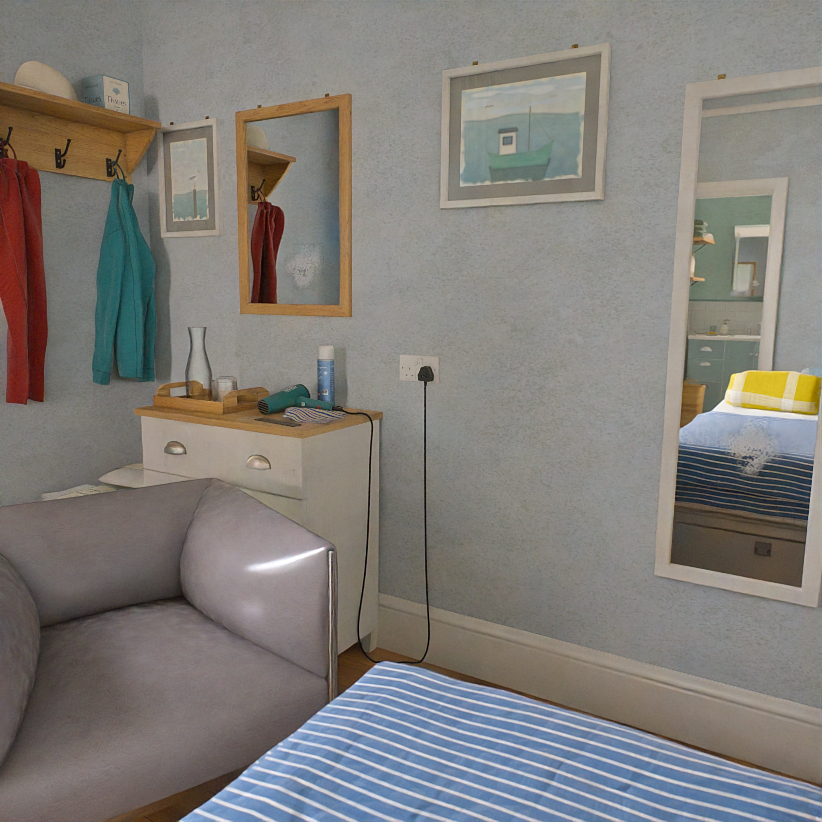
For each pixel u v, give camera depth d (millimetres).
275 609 1537
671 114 1861
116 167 2745
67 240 2622
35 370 2505
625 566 2074
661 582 2026
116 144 2739
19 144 2422
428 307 2302
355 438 2312
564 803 860
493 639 2310
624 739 973
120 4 2721
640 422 2000
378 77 2292
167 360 2966
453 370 2284
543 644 2226
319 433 2123
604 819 837
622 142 1933
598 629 2140
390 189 2320
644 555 2041
